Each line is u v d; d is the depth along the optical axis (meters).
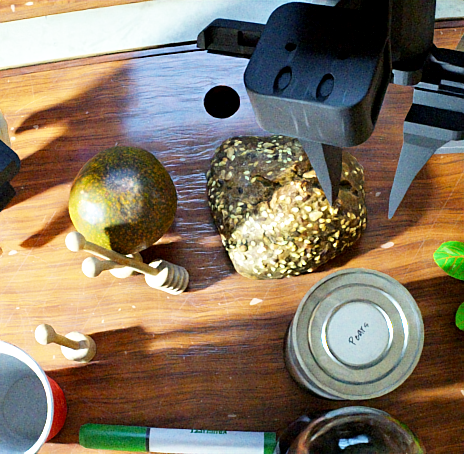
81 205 0.489
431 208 0.569
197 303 0.556
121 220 0.484
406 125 0.341
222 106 0.685
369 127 0.279
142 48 0.605
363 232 0.566
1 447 0.486
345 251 0.563
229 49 0.386
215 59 0.599
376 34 0.276
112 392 0.542
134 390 0.543
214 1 0.611
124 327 0.553
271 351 0.547
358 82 0.267
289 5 0.291
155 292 0.558
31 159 0.583
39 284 0.561
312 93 0.269
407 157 0.370
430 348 0.546
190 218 0.571
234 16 0.608
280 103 0.274
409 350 0.441
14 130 0.589
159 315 0.555
